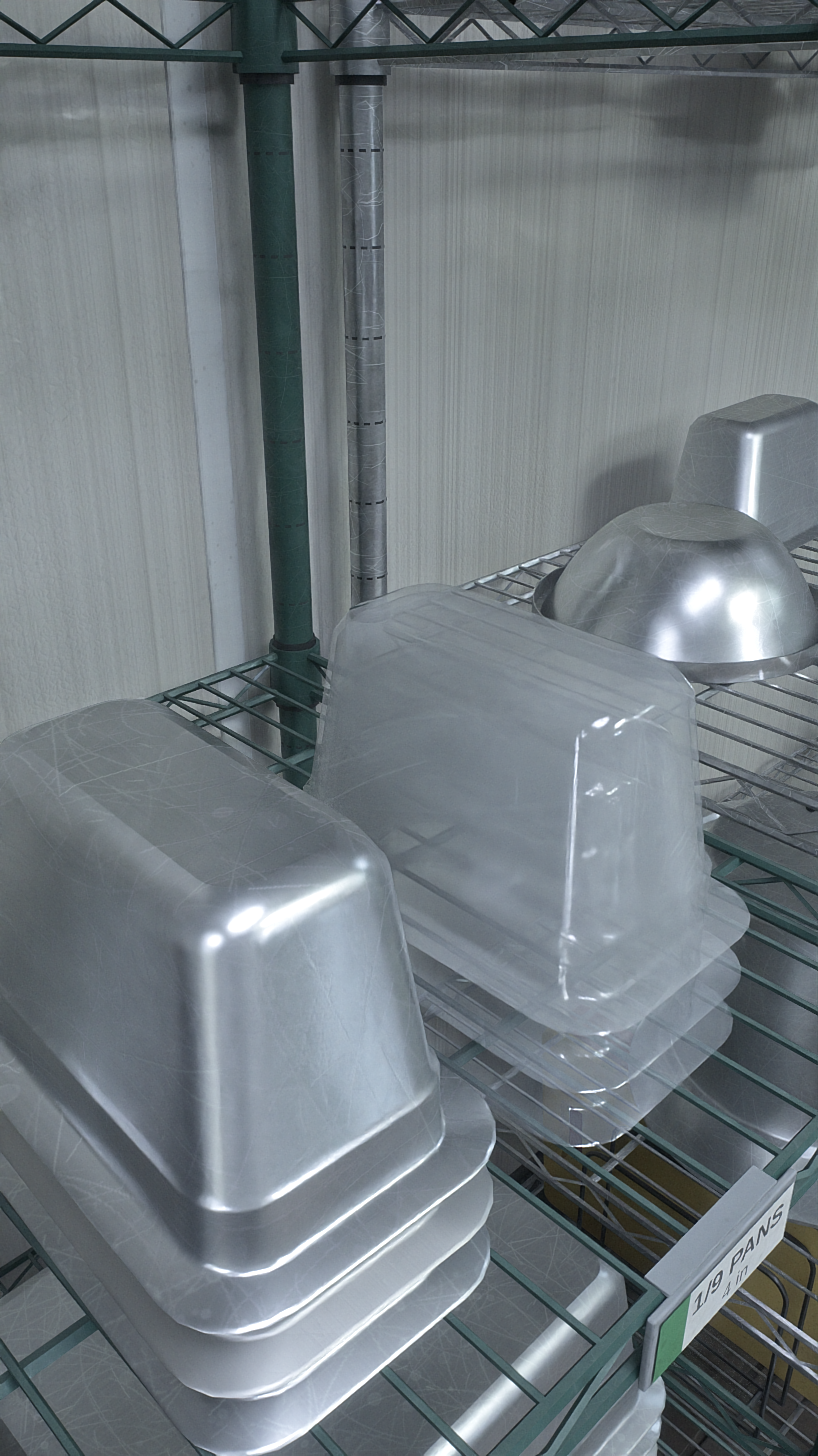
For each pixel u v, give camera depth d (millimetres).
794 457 922
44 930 325
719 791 1356
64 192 598
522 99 793
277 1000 275
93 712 352
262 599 780
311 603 753
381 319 710
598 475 992
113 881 289
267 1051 277
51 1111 342
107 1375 547
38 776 322
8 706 674
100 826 300
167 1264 297
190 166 639
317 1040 287
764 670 713
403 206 752
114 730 342
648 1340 343
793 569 753
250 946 268
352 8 628
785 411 914
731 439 881
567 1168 843
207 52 587
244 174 666
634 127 879
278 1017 277
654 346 987
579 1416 341
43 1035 338
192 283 663
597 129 853
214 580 744
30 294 603
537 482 939
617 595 737
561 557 995
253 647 788
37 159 583
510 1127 877
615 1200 816
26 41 561
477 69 757
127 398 662
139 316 650
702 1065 840
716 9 678
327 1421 528
